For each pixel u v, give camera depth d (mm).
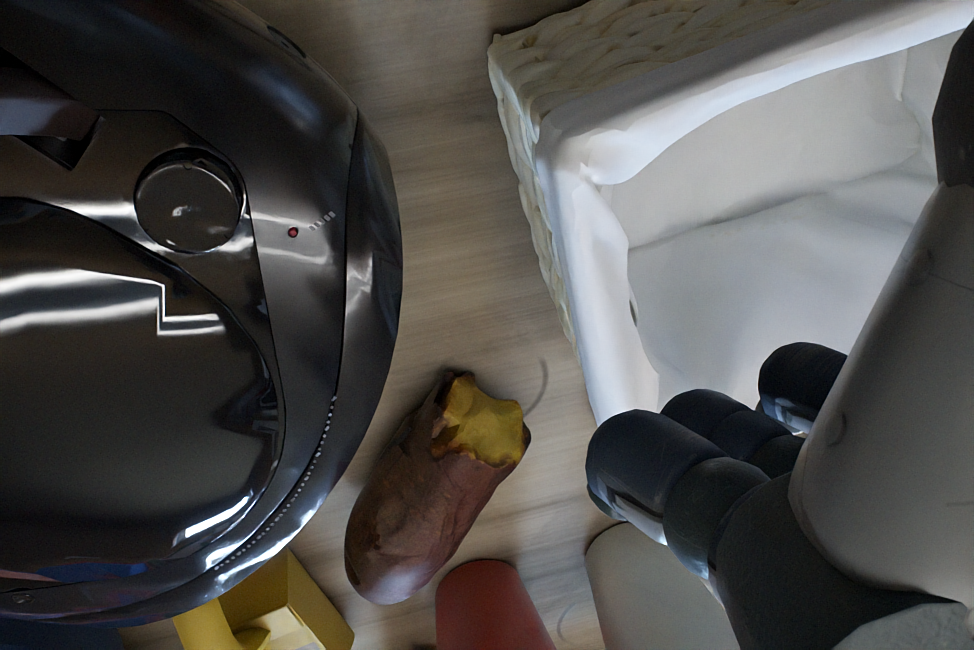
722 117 371
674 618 458
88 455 263
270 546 321
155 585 321
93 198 232
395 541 426
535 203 360
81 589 315
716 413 109
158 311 248
